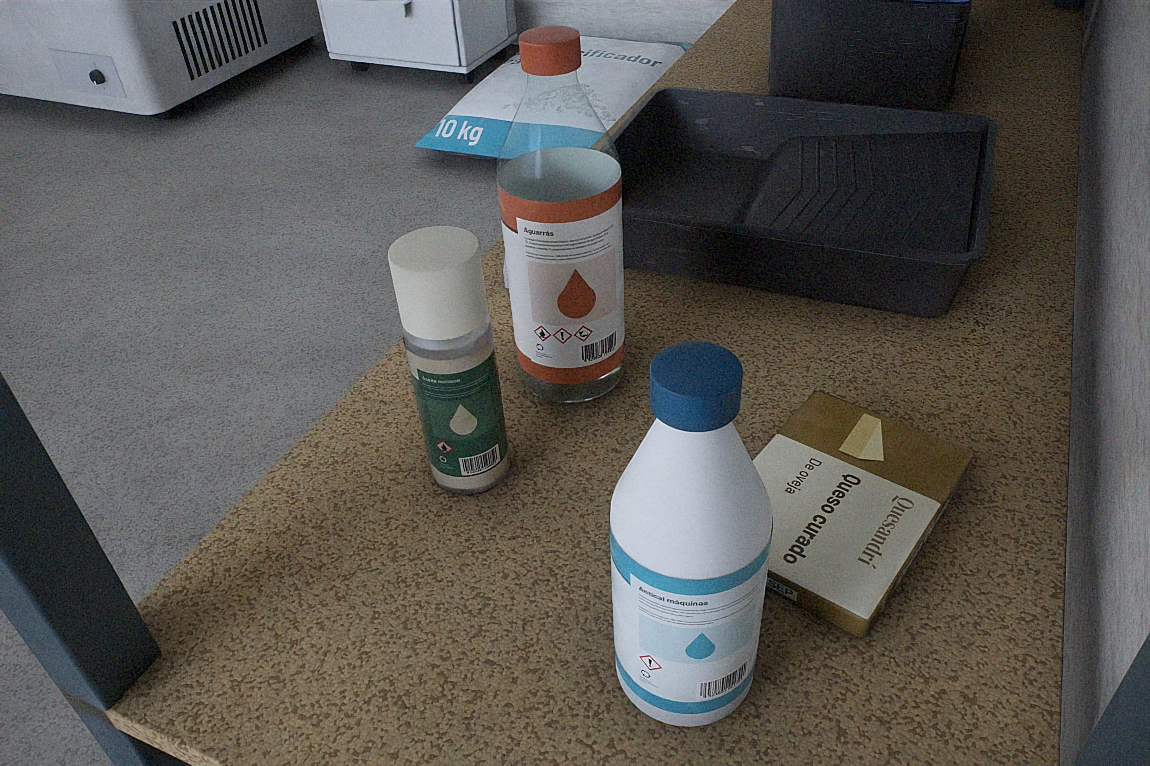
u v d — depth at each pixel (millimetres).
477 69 1737
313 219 1280
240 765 440
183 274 1177
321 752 443
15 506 392
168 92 1529
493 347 530
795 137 913
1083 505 602
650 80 1438
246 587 528
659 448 360
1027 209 830
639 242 757
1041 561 511
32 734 659
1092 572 534
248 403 954
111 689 467
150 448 905
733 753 431
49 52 1525
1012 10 1284
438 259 481
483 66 1749
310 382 978
